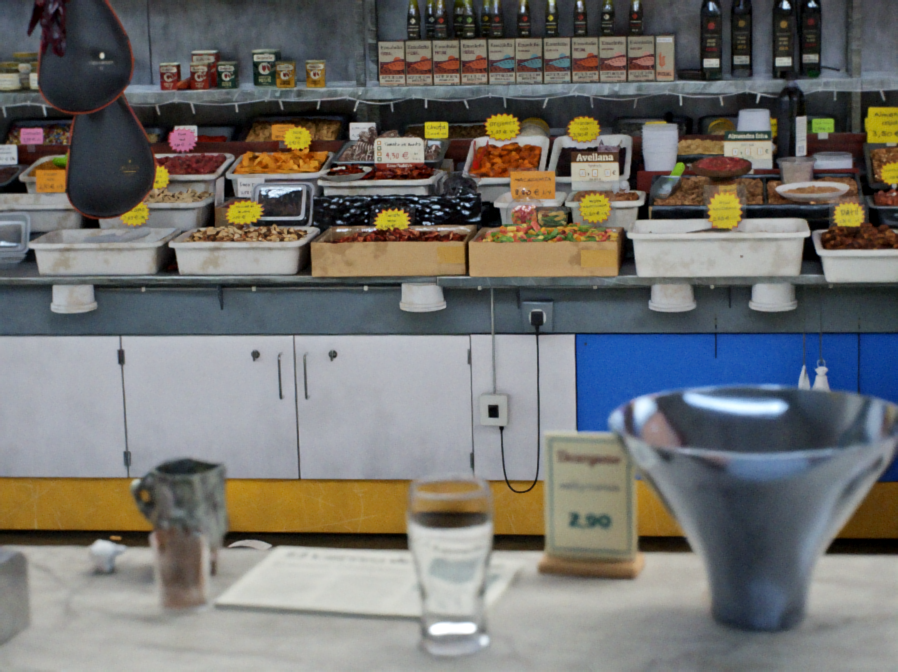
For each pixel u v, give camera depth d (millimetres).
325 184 6348
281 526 6282
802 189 6201
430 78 6897
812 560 2089
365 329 6115
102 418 6270
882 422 2157
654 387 6053
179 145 6958
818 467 1973
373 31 7144
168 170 6785
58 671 2048
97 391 6255
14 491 6371
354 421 6170
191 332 6185
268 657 2069
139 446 6272
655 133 6523
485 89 6852
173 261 6356
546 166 6810
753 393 2252
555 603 2207
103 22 5744
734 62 6883
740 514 2018
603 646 2073
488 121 6766
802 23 6828
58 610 2231
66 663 2068
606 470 2288
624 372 6056
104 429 6276
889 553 5959
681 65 7076
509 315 6052
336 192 6365
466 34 6865
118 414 6261
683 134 6951
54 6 5550
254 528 6294
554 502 2311
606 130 7137
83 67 5732
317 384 6163
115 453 6286
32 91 7157
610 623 2140
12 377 6281
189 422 6237
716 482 1993
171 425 6246
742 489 1990
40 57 5764
